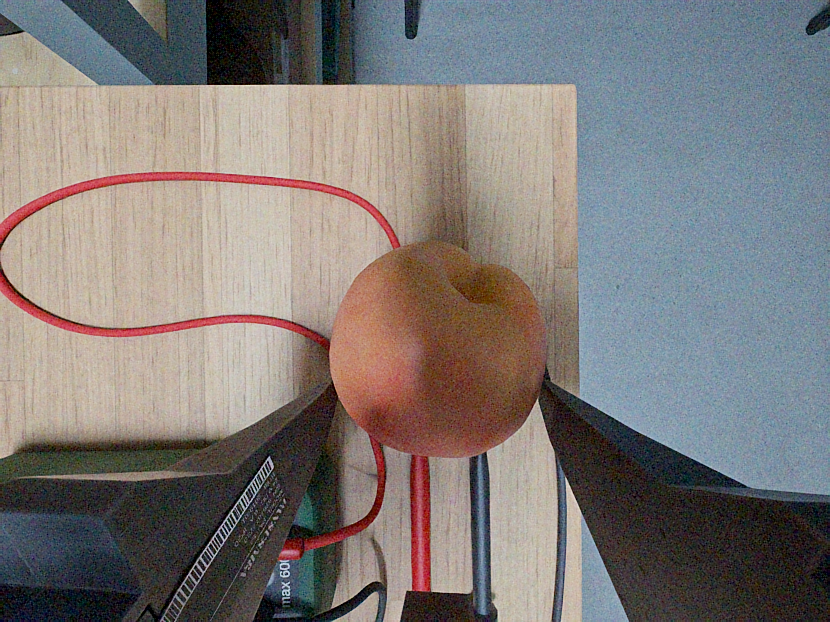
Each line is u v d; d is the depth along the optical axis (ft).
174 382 0.529
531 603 0.541
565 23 3.495
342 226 0.532
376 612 0.537
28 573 0.170
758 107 3.535
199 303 0.529
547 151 0.537
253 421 0.531
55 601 0.166
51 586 0.173
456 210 0.535
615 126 3.511
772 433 3.559
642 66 3.512
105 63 0.609
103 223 0.526
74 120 0.524
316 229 0.531
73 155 0.524
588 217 3.512
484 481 0.505
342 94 0.531
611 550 0.266
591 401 3.525
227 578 0.231
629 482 0.240
